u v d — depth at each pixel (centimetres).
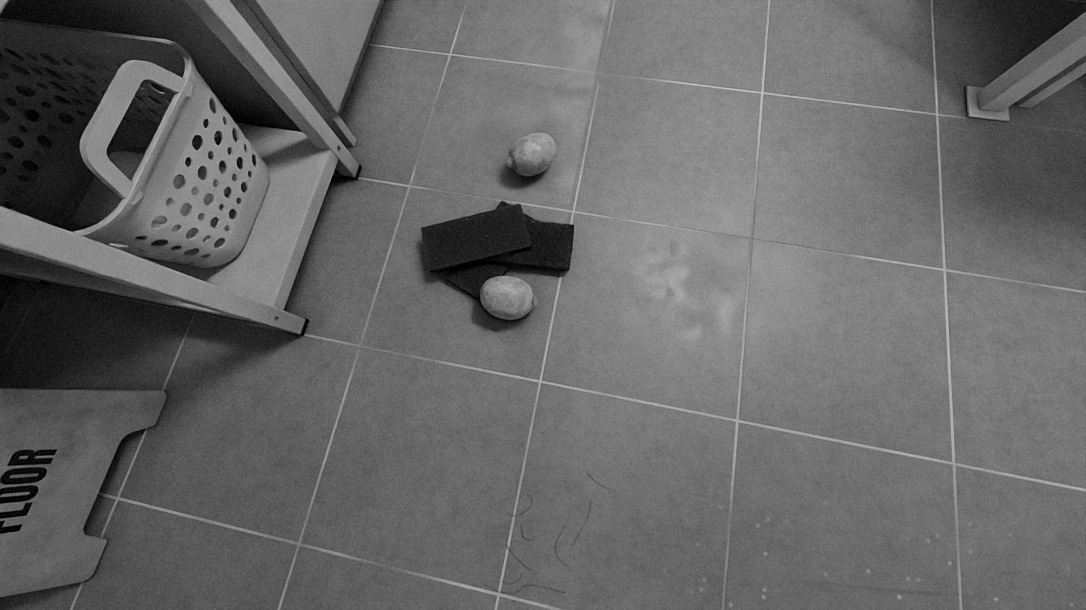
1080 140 77.5
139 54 55.5
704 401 68.7
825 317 71.3
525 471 67.2
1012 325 69.4
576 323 73.1
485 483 67.0
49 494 60.4
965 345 68.9
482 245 73.5
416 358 72.9
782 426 67.1
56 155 71.2
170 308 77.7
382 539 65.6
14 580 58.0
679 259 75.3
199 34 62.3
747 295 73.0
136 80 45.7
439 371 72.1
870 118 80.8
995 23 85.1
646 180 79.7
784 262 74.2
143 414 70.0
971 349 68.7
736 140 81.0
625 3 91.2
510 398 70.3
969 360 68.3
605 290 74.4
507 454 68.0
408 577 64.1
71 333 77.3
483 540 64.9
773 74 84.6
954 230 74.2
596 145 82.3
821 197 77.0
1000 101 76.9
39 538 59.9
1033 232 73.4
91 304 78.7
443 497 66.8
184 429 71.7
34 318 78.5
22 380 75.4
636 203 78.6
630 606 61.6
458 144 83.9
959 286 71.5
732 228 76.3
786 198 77.3
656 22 89.4
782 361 69.7
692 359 70.5
